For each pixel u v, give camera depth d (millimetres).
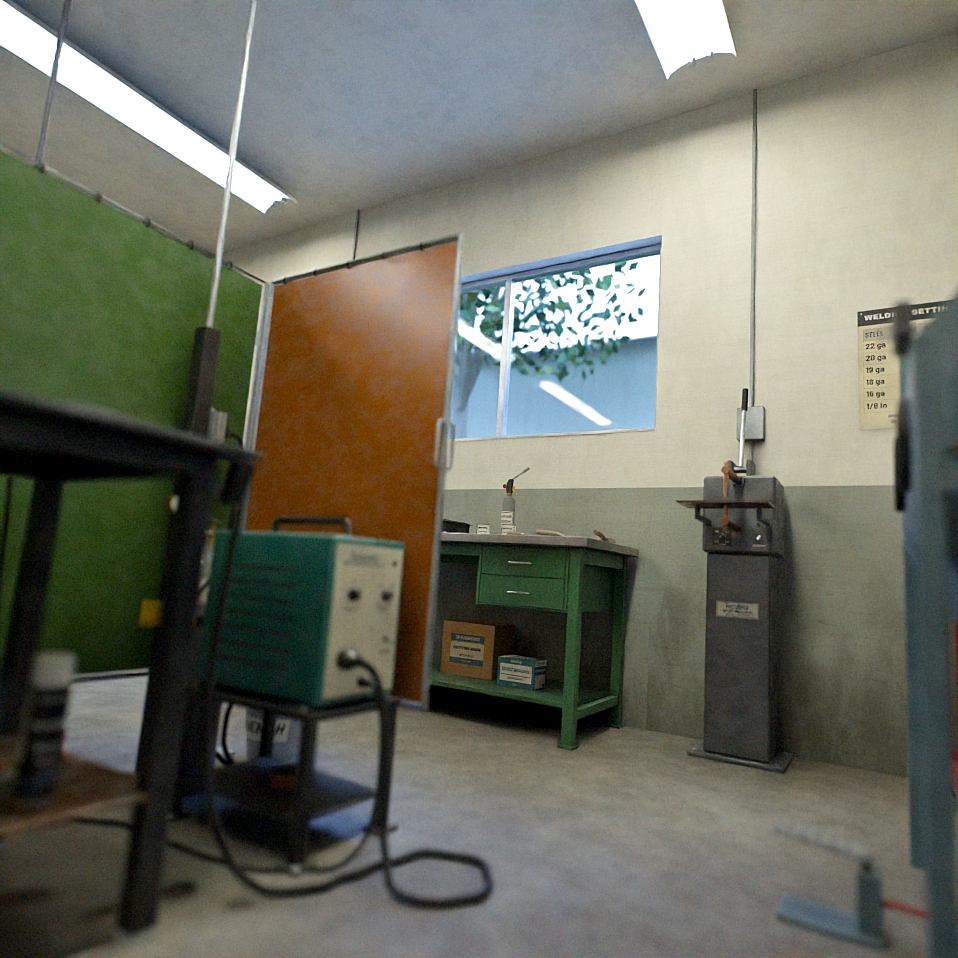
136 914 1164
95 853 1493
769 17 3006
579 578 2823
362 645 1676
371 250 4746
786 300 3203
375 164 4306
